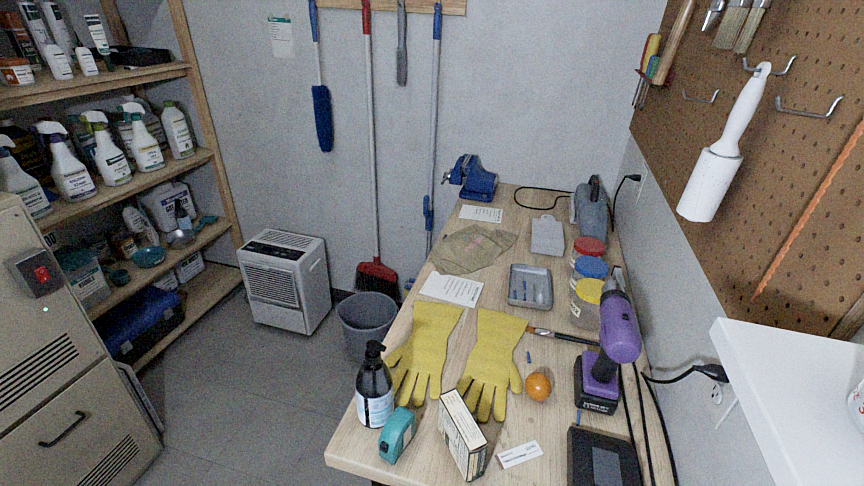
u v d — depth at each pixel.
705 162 0.579
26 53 1.400
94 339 1.190
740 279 0.533
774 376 0.246
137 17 1.739
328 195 1.944
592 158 1.514
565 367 0.828
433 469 0.638
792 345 0.269
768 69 0.507
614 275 1.070
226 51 1.705
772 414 0.222
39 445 1.093
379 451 0.641
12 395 1.011
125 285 1.661
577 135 1.487
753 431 0.230
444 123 1.603
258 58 1.681
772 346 0.268
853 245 0.363
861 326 0.366
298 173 1.927
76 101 1.677
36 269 0.976
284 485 1.446
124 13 1.746
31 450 1.076
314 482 1.460
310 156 1.858
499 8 1.349
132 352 1.736
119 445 1.333
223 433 1.605
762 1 0.531
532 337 0.898
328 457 0.655
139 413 1.388
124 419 1.335
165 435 1.588
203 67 1.775
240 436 1.597
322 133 1.679
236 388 1.787
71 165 1.392
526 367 0.824
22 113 1.510
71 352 1.132
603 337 0.645
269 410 1.701
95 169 1.622
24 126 1.523
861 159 0.372
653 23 1.255
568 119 1.467
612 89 1.379
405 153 1.717
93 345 1.190
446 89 1.533
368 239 2.015
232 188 2.093
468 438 0.592
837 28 0.436
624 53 1.316
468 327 0.917
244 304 2.262
